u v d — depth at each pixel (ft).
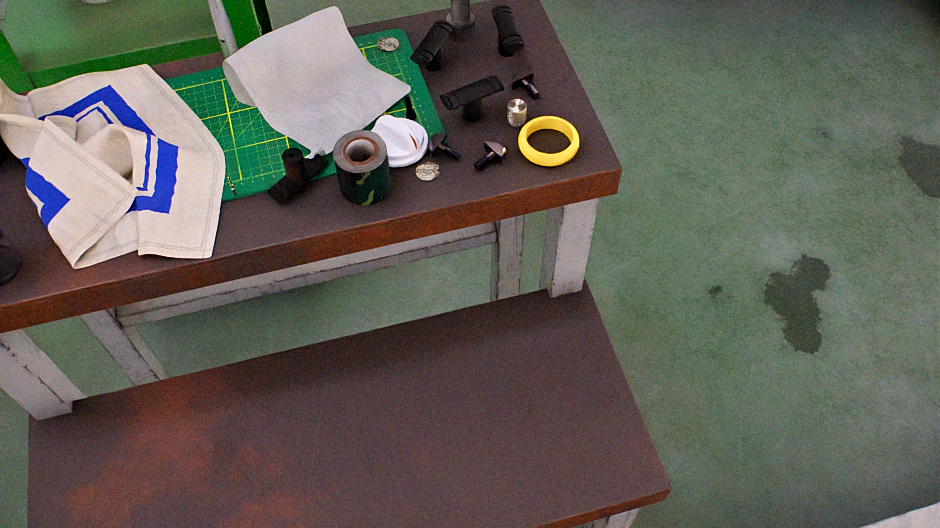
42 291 2.348
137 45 3.495
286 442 2.917
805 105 5.927
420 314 5.017
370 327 4.973
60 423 2.967
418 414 2.969
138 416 2.979
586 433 2.919
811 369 4.770
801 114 5.879
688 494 4.379
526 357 3.088
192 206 2.488
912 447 4.496
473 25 2.864
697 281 5.116
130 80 2.809
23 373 2.708
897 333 4.890
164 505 2.797
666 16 6.476
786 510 4.321
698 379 4.749
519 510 2.771
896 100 5.946
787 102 5.946
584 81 6.089
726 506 4.339
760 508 4.329
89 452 2.905
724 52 6.242
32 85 3.464
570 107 2.711
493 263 4.356
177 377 3.064
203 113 2.712
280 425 2.953
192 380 3.056
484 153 2.607
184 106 2.726
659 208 5.432
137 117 2.711
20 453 4.558
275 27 6.475
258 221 2.473
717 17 6.463
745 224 5.350
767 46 6.274
